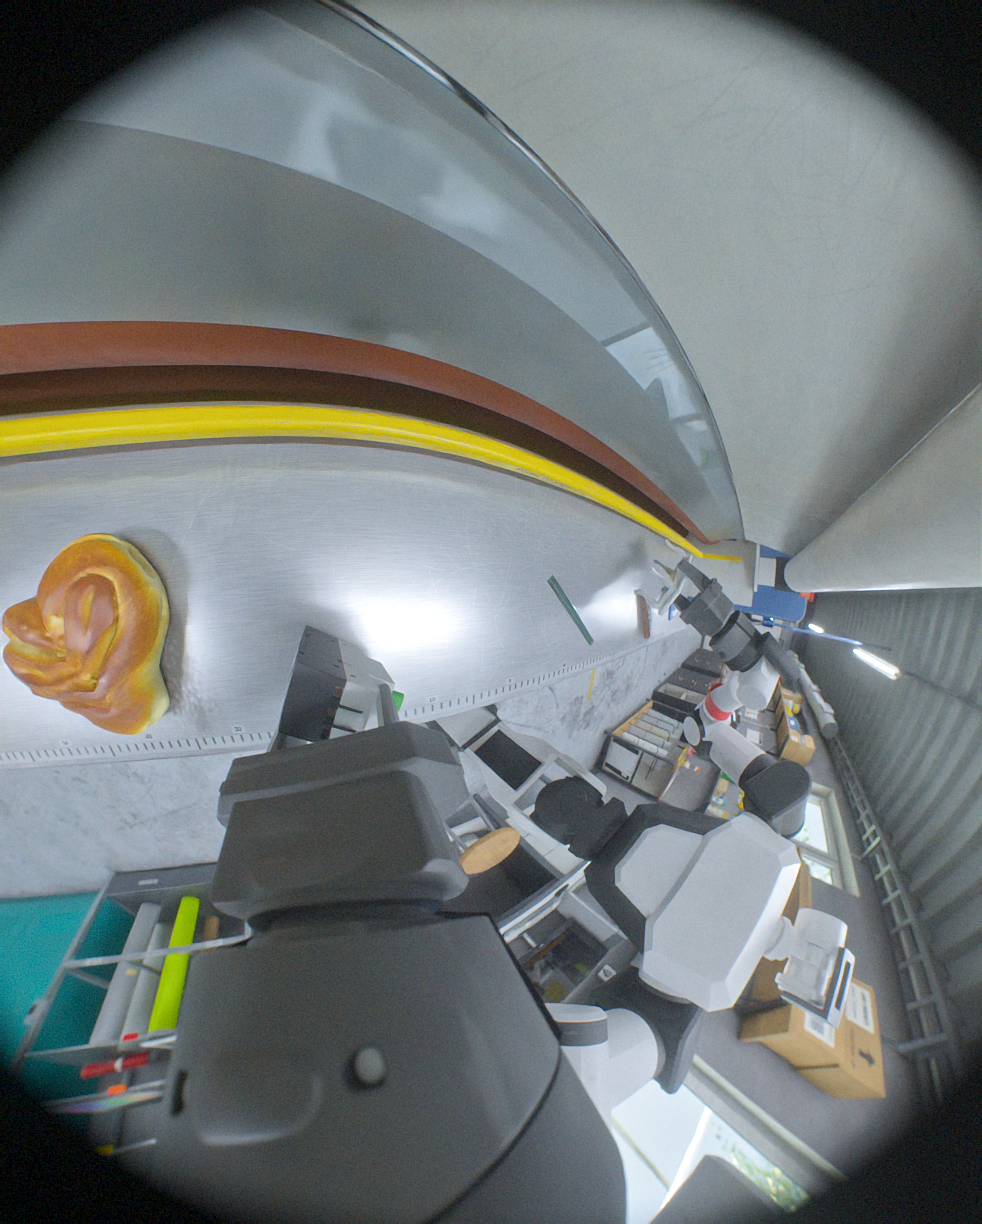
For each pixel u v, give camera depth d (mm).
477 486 245
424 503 219
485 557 266
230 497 119
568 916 922
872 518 56
